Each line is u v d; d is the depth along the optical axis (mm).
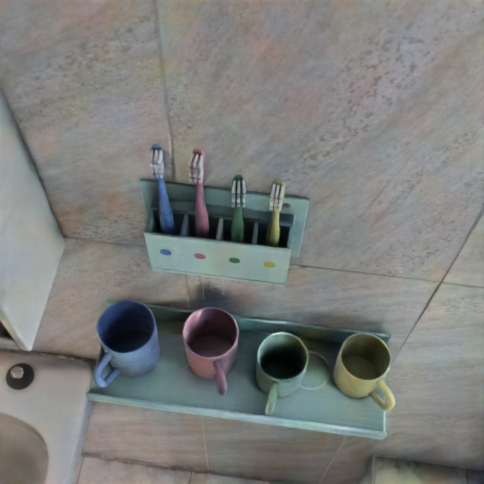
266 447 1490
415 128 539
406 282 759
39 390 1094
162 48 500
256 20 466
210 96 538
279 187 573
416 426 1215
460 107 512
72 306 946
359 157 579
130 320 884
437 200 618
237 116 554
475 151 553
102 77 535
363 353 885
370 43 470
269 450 1510
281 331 910
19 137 607
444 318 824
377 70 491
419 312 820
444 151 558
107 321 850
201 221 634
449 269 722
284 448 1477
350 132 553
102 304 926
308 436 1367
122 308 850
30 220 659
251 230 665
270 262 656
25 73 543
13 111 587
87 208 711
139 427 1486
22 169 623
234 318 893
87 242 777
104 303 922
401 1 437
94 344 1067
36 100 570
